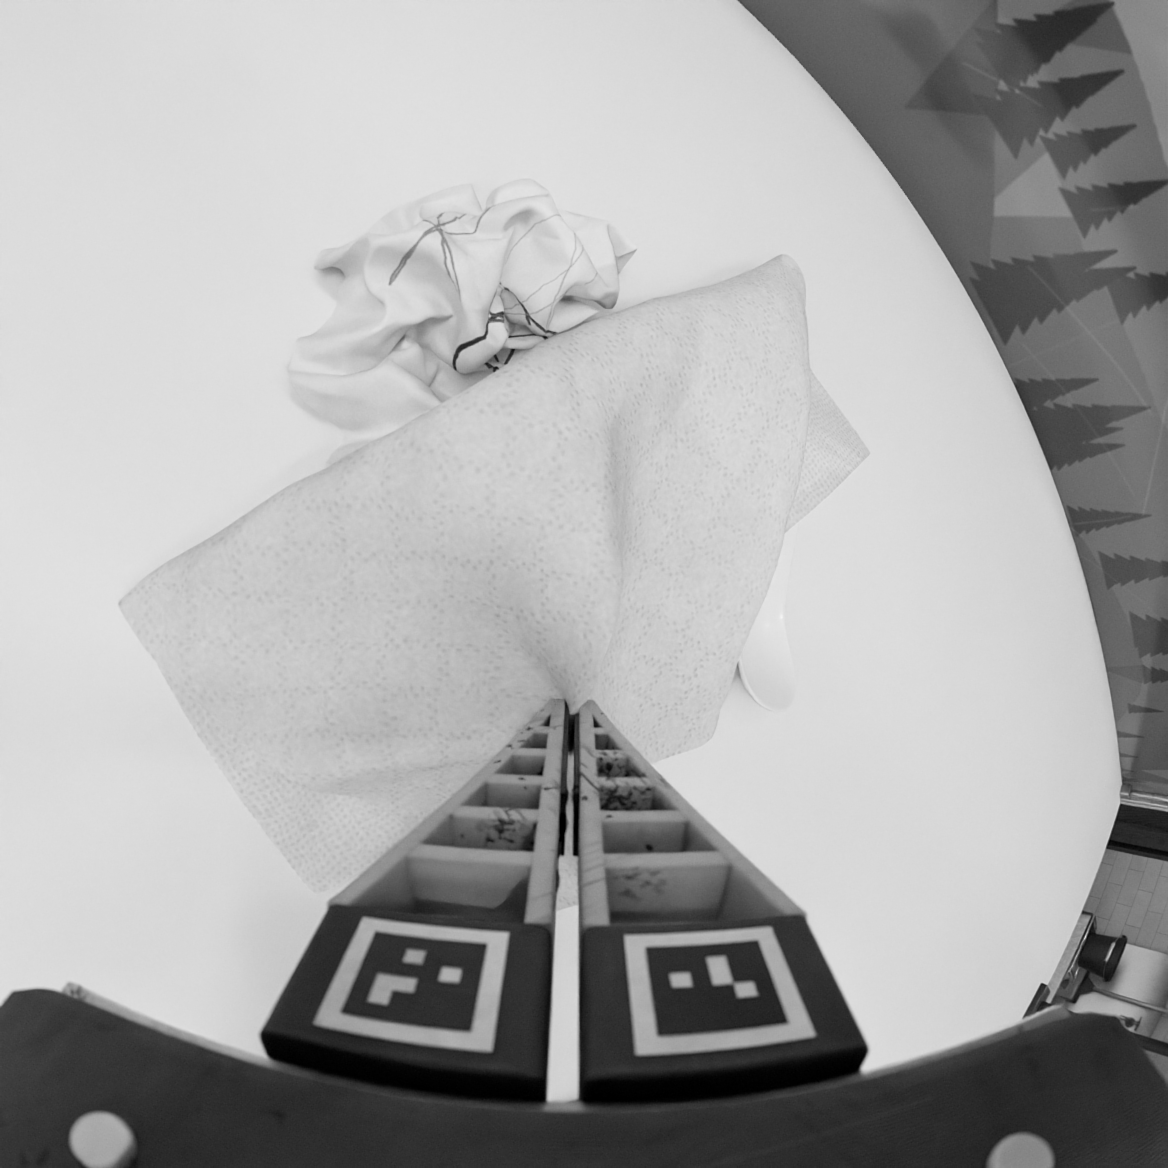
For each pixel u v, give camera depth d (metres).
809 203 0.273
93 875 0.128
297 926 0.158
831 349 0.271
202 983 0.141
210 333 0.150
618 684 0.201
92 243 0.128
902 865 0.300
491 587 0.152
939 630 0.311
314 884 0.161
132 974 0.130
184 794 0.146
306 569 0.142
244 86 0.146
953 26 0.198
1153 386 0.284
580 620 0.148
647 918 0.076
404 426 0.140
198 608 0.135
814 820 0.260
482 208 0.190
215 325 0.151
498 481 0.140
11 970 0.106
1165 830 0.844
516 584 0.150
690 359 0.183
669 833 0.088
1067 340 0.321
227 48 0.140
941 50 0.219
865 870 0.282
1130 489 0.360
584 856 0.077
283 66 0.152
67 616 0.131
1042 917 0.464
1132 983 1.460
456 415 0.138
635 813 0.091
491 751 0.160
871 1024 0.301
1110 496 0.383
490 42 0.190
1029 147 0.233
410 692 0.153
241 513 0.157
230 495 0.155
